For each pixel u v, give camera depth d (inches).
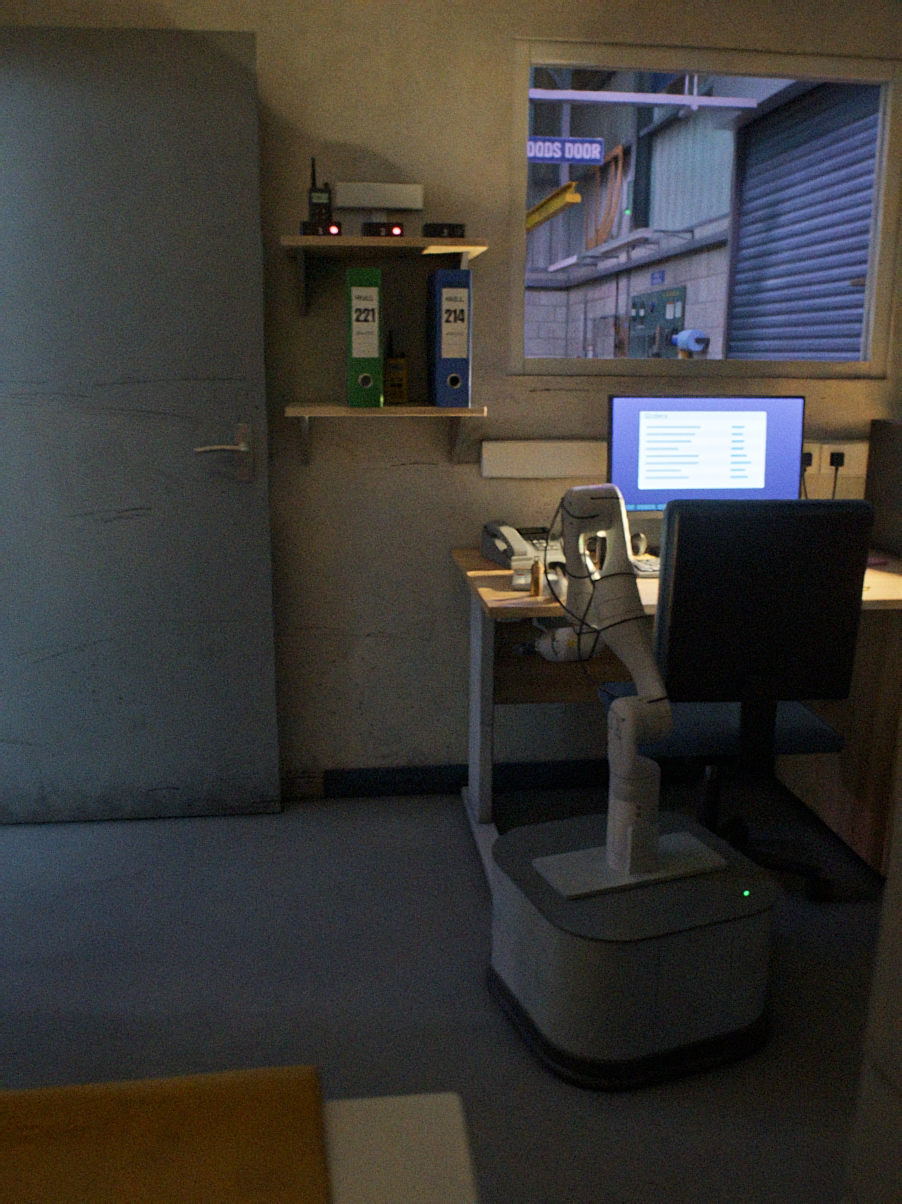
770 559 80.46
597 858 78.62
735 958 71.98
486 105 103.72
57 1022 77.75
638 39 103.82
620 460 104.96
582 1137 66.58
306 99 101.71
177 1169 25.86
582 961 69.39
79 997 80.91
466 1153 26.85
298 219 104.27
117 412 102.49
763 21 104.72
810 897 95.83
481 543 108.21
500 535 104.20
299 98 101.62
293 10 99.67
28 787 110.16
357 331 95.23
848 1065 73.38
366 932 90.84
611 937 68.50
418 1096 28.98
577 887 74.26
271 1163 26.08
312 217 98.23
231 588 108.05
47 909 93.93
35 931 90.24
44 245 98.03
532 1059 74.23
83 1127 26.83
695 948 70.42
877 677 98.67
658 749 86.81
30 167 96.27
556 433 112.30
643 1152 65.26
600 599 76.85
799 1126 67.42
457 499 112.77
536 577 90.17
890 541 109.40
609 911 71.77
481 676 104.73
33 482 102.98
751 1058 74.26
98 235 98.46
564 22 102.68
